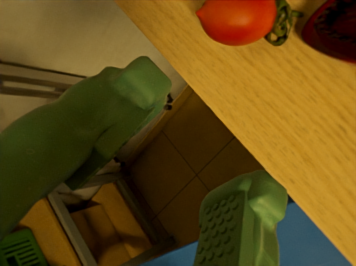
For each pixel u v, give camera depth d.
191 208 1.392
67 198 1.442
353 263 0.260
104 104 0.085
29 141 0.065
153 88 0.091
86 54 0.827
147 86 0.090
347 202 0.261
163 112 1.370
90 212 1.465
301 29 0.280
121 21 0.814
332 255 0.392
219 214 0.108
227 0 0.250
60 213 1.153
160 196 1.489
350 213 0.260
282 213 0.102
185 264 0.516
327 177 0.270
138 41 0.913
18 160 0.062
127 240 1.453
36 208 1.210
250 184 0.106
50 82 0.739
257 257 0.092
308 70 0.277
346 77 0.260
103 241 1.400
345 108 0.261
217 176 1.316
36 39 0.700
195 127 1.373
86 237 1.356
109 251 1.385
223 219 0.104
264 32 0.266
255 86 0.304
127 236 1.453
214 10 0.255
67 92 0.081
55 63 0.786
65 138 0.071
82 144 0.073
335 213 0.267
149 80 0.091
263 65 0.300
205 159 1.347
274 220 0.104
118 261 1.381
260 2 0.250
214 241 0.099
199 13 0.267
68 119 0.075
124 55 0.922
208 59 0.333
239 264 0.084
